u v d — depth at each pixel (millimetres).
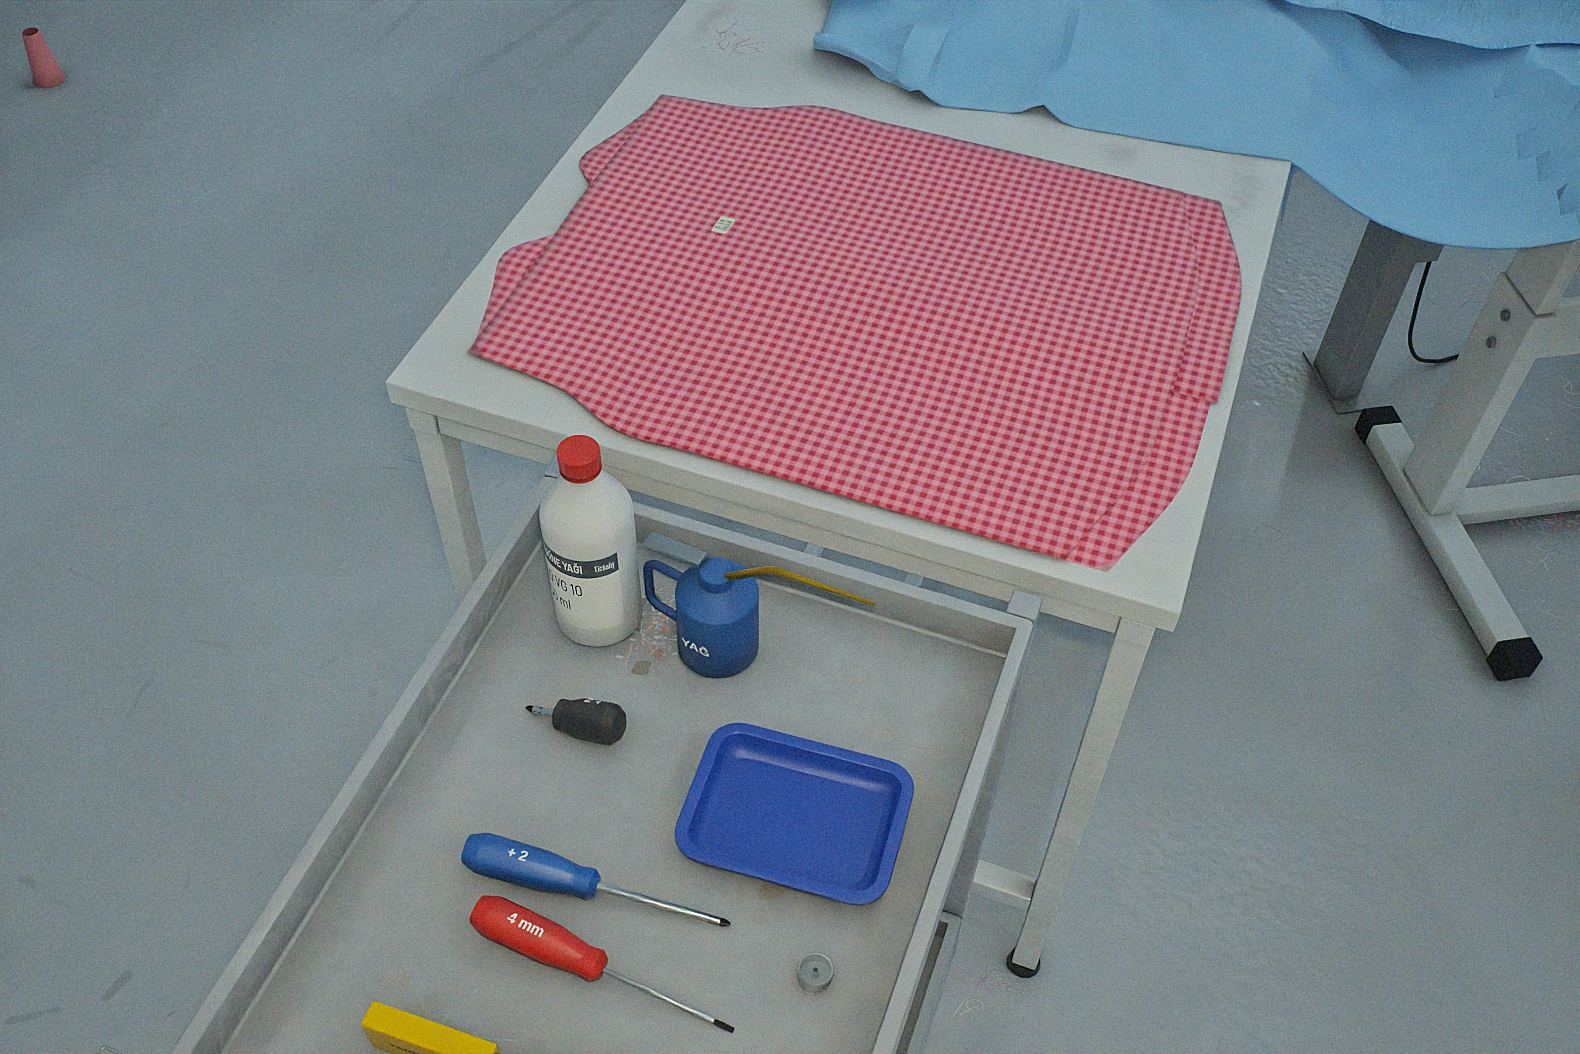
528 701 1182
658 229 1525
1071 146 1643
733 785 1131
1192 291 1483
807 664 1211
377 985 1028
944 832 1114
